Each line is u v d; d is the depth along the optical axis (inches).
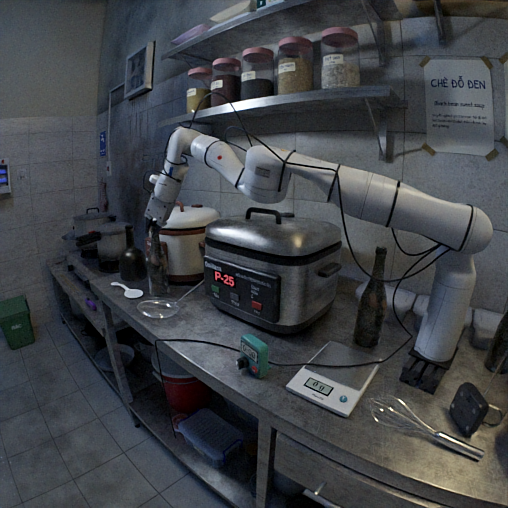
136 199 73.89
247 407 20.41
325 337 28.34
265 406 19.27
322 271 27.75
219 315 32.65
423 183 30.10
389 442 15.17
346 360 22.88
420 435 15.22
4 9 45.73
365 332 25.74
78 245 51.05
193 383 44.11
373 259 36.34
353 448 15.12
